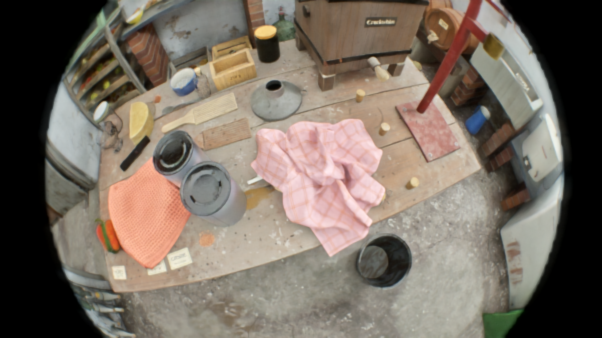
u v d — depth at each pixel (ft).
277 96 1.800
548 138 2.169
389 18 1.358
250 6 4.214
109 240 1.294
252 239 1.534
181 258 1.459
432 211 4.366
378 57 1.761
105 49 2.972
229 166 1.738
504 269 3.661
